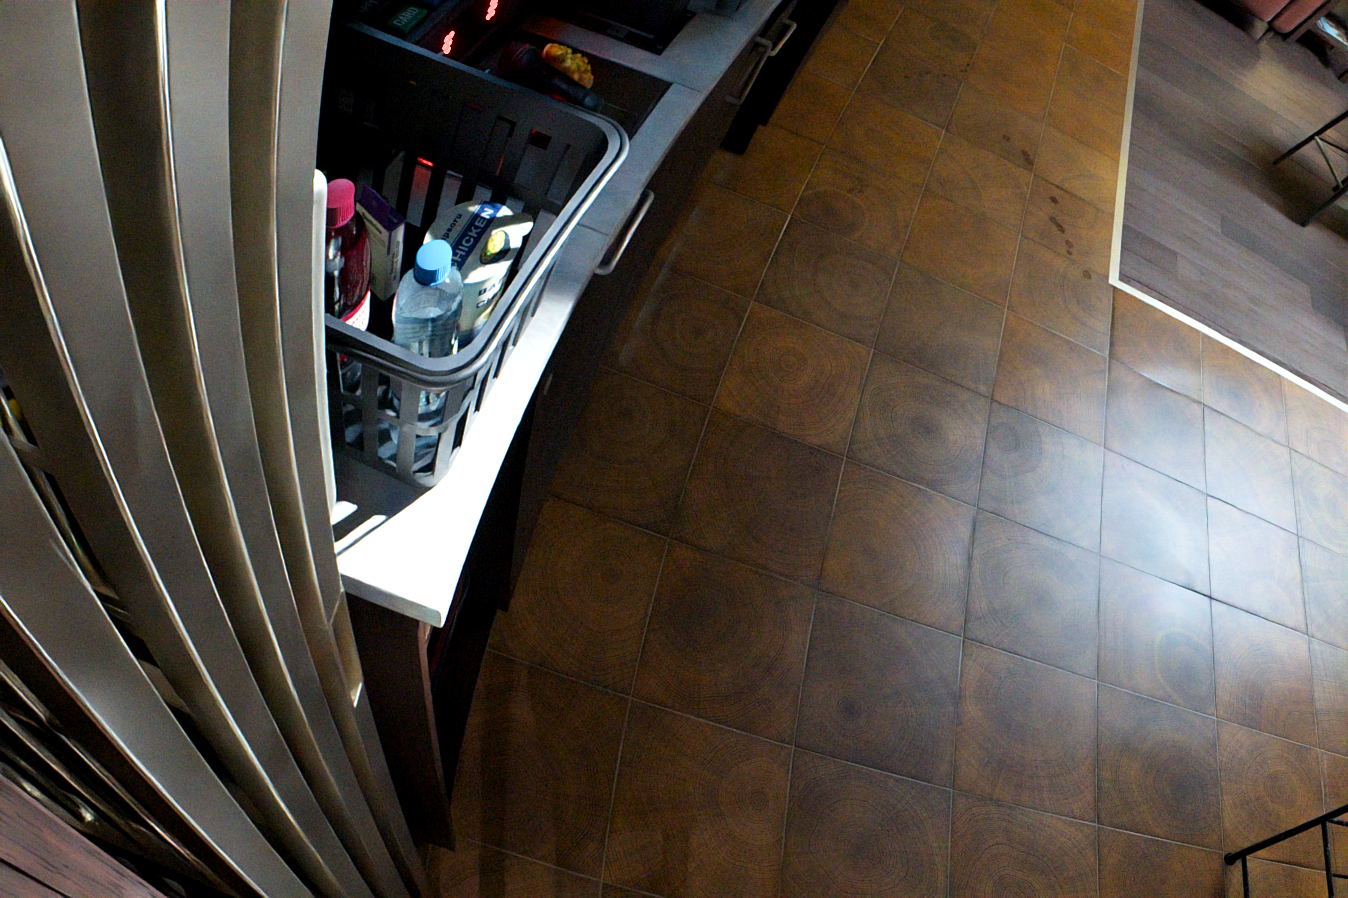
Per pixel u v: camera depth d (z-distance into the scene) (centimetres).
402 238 50.3
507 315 46.7
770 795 154.5
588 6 75.3
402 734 70.0
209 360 14.7
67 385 7.7
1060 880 189.4
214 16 7.7
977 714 192.0
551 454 118.8
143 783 15.1
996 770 189.8
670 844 137.5
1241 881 220.7
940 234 236.9
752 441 177.1
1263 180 372.5
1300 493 296.7
